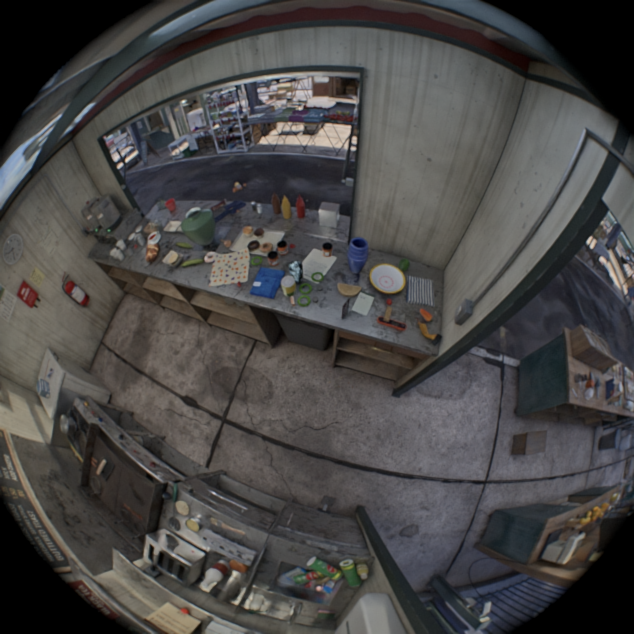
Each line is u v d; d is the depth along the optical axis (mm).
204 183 3674
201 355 2201
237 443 1840
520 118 402
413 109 653
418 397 1991
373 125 795
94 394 1658
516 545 732
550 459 1479
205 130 3717
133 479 875
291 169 3671
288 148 4165
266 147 4269
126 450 971
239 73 609
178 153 4641
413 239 1346
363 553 829
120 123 775
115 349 2224
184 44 367
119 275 2102
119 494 804
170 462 1562
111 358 2170
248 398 2023
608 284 2695
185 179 3876
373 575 637
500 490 1467
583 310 2350
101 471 826
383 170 1006
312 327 1743
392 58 448
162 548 570
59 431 897
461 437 1790
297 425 1919
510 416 1815
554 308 2370
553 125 233
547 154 325
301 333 1939
